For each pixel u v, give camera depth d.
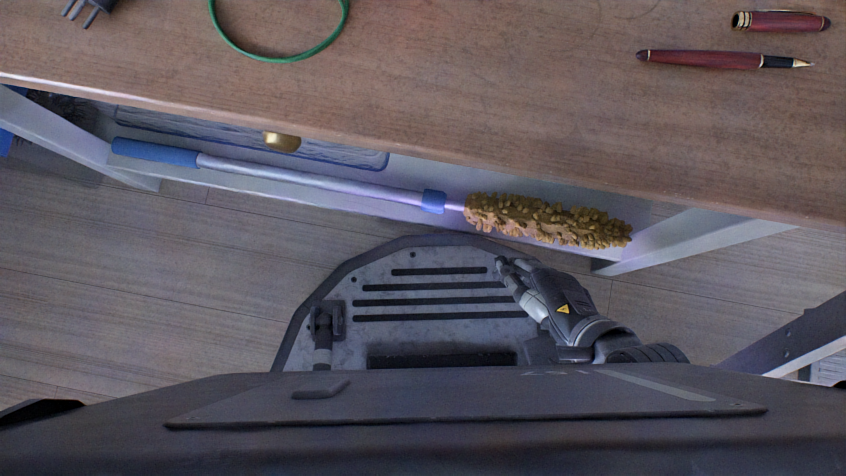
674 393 0.187
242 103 0.418
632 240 0.889
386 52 0.423
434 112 0.416
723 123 0.412
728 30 0.422
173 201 1.146
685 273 1.114
